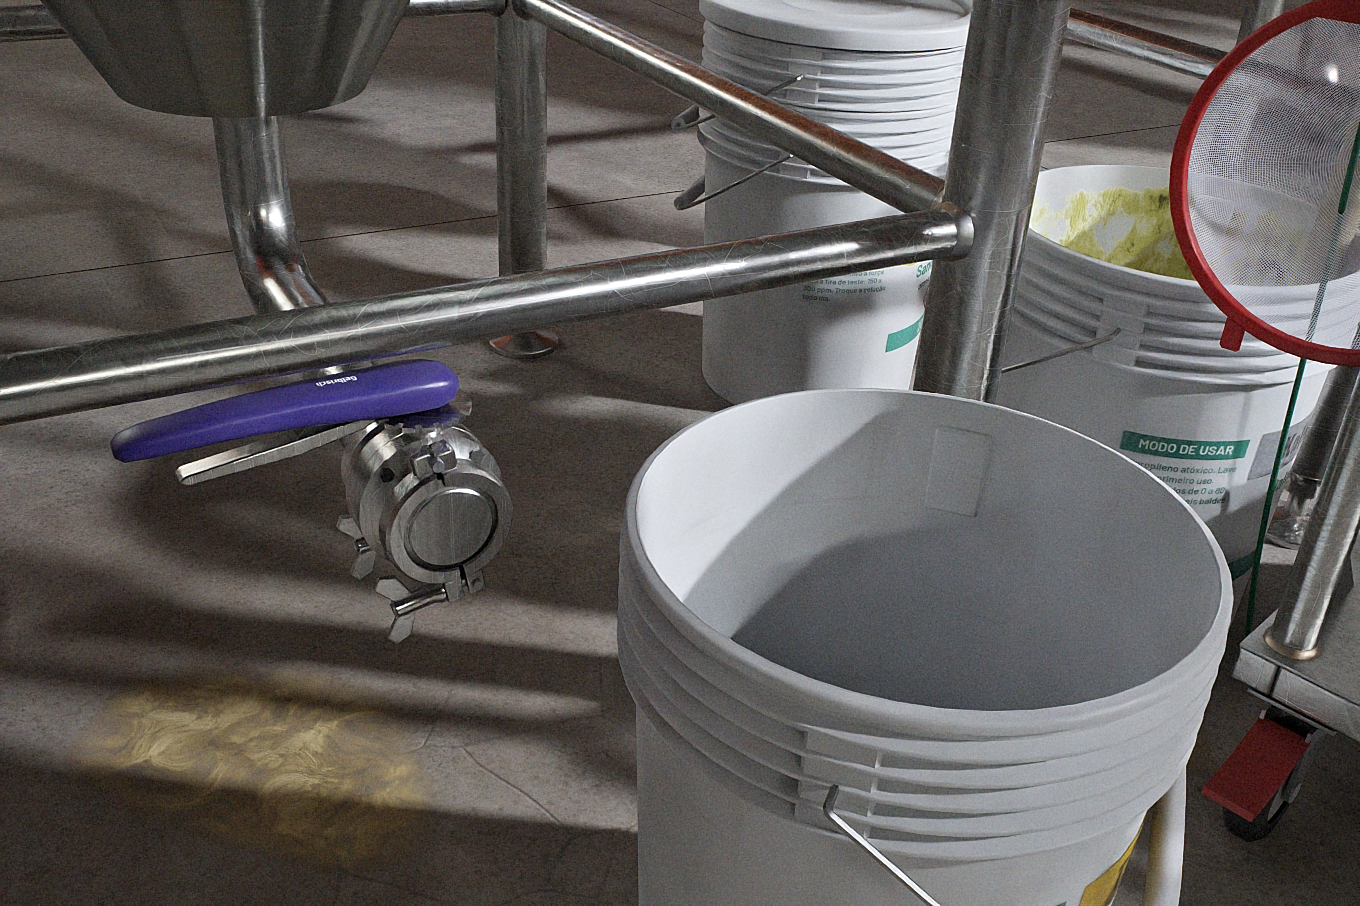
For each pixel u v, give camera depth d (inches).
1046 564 31.21
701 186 61.92
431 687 43.32
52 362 24.22
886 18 53.70
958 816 22.32
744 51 53.19
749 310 58.77
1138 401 40.69
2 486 52.46
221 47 33.86
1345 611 38.82
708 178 58.81
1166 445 41.14
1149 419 40.85
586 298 29.10
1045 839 22.77
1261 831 38.19
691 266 30.31
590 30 51.57
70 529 50.11
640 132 99.95
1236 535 43.63
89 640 44.47
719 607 32.20
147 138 92.22
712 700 23.01
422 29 125.89
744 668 22.11
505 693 43.26
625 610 26.03
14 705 41.51
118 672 43.14
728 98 43.80
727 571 31.89
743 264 30.94
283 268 39.44
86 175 84.87
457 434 30.13
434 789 39.33
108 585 47.19
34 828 37.19
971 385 36.17
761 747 22.77
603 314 29.64
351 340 26.71
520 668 44.41
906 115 53.12
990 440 30.88
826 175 54.24
